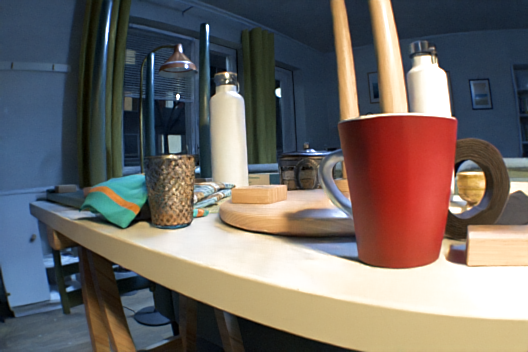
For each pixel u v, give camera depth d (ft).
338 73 1.740
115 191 1.376
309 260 0.786
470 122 11.402
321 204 1.275
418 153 0.599
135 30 8.398
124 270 6.720
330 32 12.756
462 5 8.622
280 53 12.953
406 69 13.044
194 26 9.532
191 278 0.827
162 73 5.610
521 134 9.576
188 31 9.574
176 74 5.815
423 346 0.447
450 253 0.712
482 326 0.381
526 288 0.416
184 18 9.209
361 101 14.666
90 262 2.045
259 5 10.200
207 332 3.849
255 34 10.527
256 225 1.110
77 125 6.412
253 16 11.121
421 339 0.450
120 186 1.406
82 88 6.289
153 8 8.314
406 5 9.513
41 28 5.844
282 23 11.861
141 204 1.317
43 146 6.236
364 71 14.397
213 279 0.769
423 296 0.496
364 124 0.644
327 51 15.315
